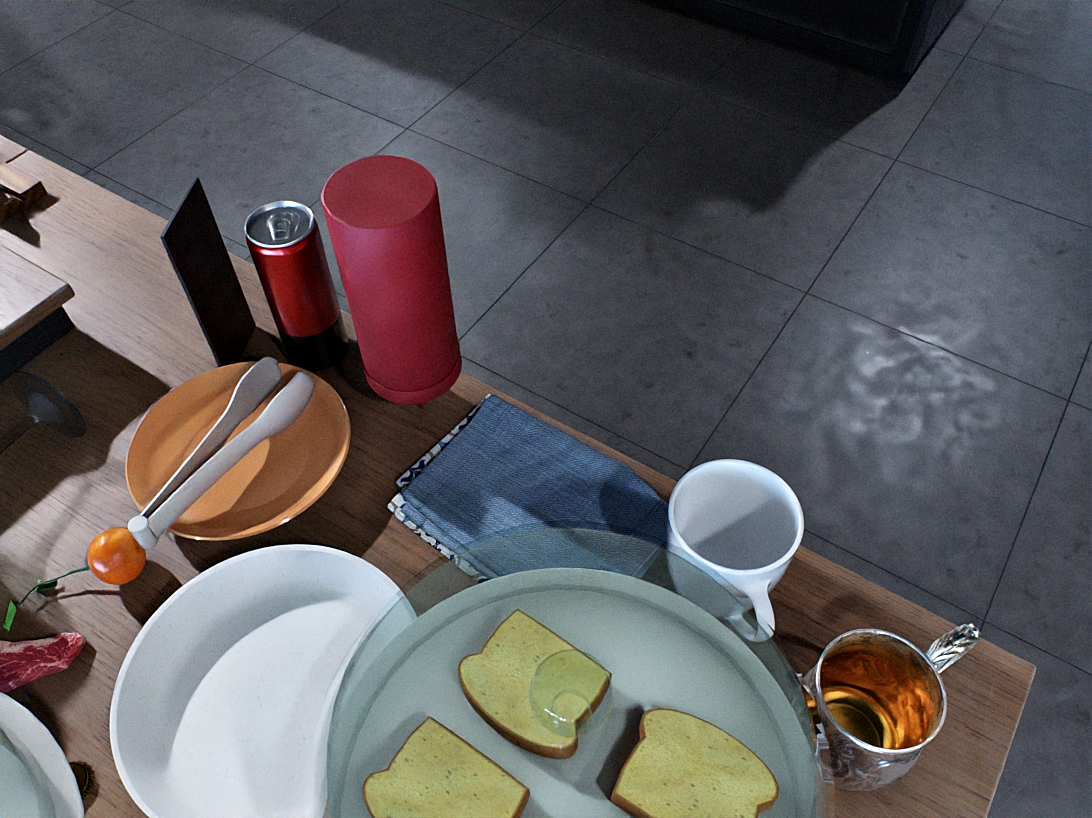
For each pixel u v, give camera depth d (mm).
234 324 820
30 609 687
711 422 1919
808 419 1923
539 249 2250
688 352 2040
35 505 744
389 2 2981
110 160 2476
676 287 2166
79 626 678
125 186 2408
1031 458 1859
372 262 613
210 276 766
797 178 2414
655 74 2717
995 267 2202
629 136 2531
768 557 672
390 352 686
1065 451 1869
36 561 712
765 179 2412
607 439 1893
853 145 2500
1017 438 1890
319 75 2723
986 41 2819
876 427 1909
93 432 789
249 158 2479
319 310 770
